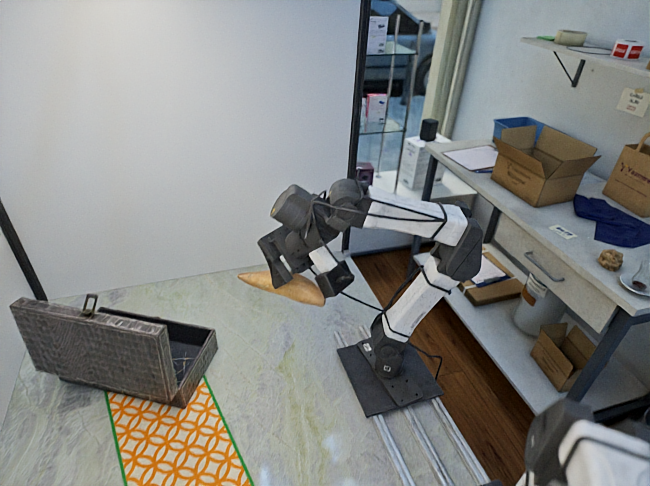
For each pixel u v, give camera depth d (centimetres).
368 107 244.2
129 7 87.1
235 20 94.6
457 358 215.5
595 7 181.6
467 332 230.6
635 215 162.3
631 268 134.2
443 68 290.0
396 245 284.3
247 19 95.2
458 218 73.2
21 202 102.3
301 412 93.9
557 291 146.6
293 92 108.1
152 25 90.2
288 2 95.9
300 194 70.8
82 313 80.2
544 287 185.8
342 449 87.3
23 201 102.3
